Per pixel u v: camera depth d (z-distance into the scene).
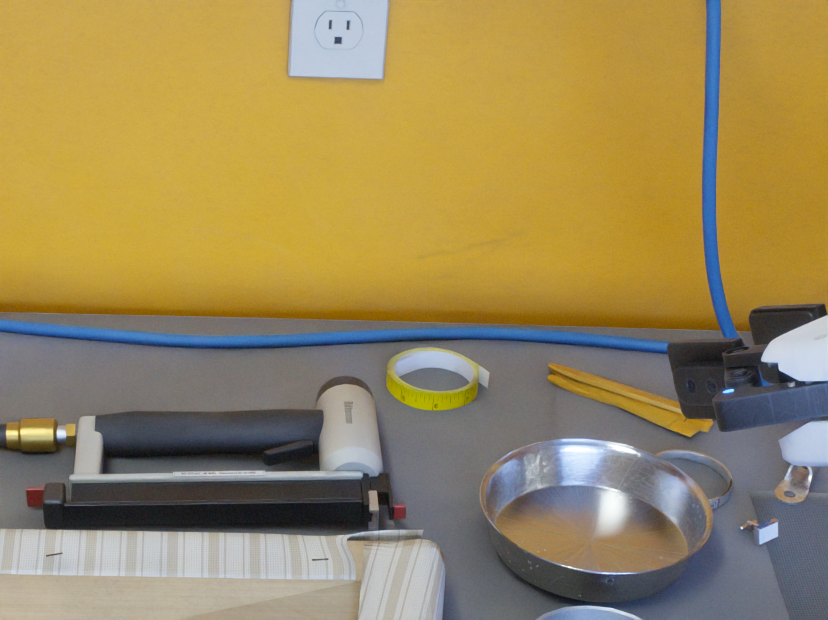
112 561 1.223
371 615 1.187
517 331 1.548
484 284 1.573
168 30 1.453
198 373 1.497
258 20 1.450
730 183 1.527
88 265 1.558
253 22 1.451
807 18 1.454
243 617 1.184
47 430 1.388
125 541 1.237
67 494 1.363
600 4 1.447
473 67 1.473
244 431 1.385
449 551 1.326
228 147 1.505
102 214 1.534
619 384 1.492
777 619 1.278
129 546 1.234
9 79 1.471
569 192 1.530
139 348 1.523
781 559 1.331
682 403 0.824
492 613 1.273
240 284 1.569
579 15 1.451
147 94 1.480
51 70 1.468
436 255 1.558
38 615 1.179
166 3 1.441
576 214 1.540
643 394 1.482
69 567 1.217
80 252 1.551
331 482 1.337
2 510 1.345
